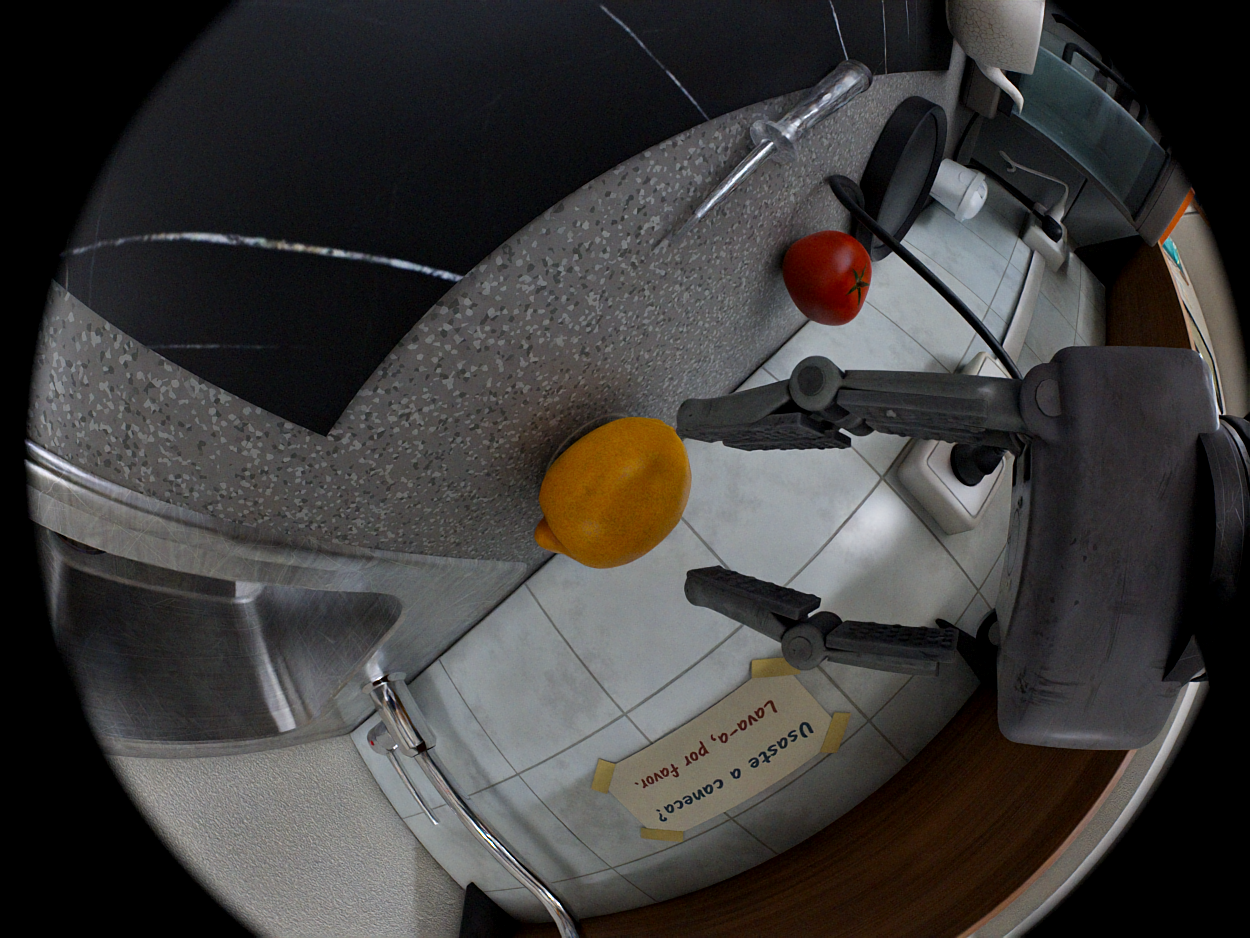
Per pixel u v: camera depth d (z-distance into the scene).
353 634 0.206
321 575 0.117
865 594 0.238
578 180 0.086
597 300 0.134
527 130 0.064
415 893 0.140
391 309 0.078
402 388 0.101
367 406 0.094
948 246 0.301
